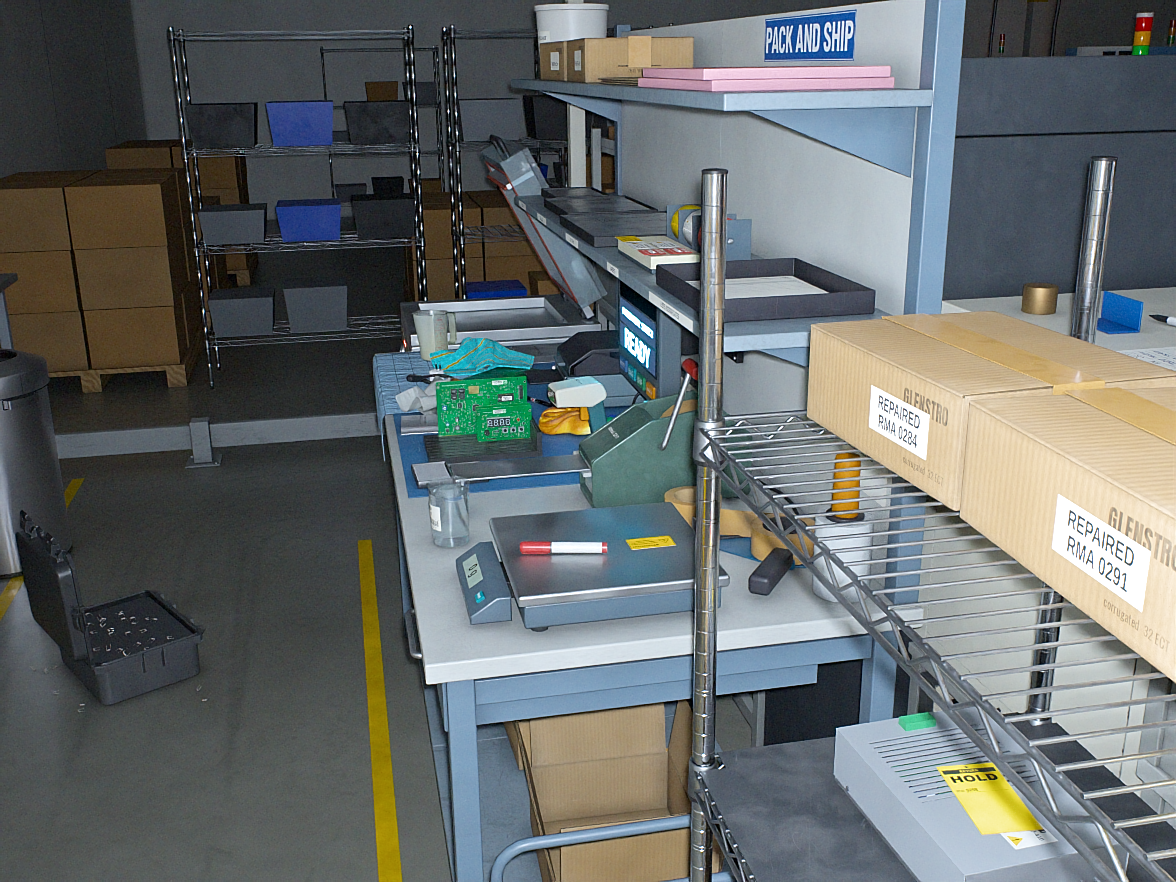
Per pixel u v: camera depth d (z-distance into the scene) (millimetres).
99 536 4452
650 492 2182
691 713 2332
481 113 6278
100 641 3374
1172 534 678
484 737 2778
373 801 2824
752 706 2914
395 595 3921
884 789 1169
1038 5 15091
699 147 2608
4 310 4810
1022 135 1860
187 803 2827
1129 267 1959
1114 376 968
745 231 2083
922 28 1594
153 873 2582
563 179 8878
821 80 1613
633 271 2101
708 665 1275
